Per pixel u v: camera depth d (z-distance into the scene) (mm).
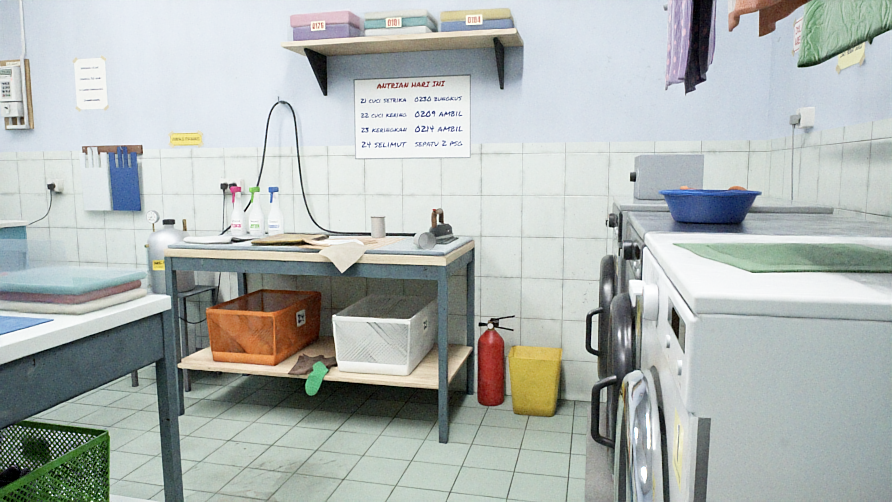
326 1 3109
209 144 3357
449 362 2854
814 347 581
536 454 2474
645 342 1125
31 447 1632
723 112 2744
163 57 3360
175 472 1651
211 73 3304
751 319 592
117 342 1445
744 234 1168
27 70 3556
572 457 2446
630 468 790
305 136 3222
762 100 2702
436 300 3094
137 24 3374
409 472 2331
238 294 3384
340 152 3187
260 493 2178
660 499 750
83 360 1347
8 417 1170
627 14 2789
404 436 2650
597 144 2887
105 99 3475
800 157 2264
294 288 3341
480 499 2135
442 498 2143
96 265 3626
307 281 3318
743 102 2720
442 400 2554
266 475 2309
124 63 3422
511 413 2897
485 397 2981
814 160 2118
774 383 594
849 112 1830
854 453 584
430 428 2732
